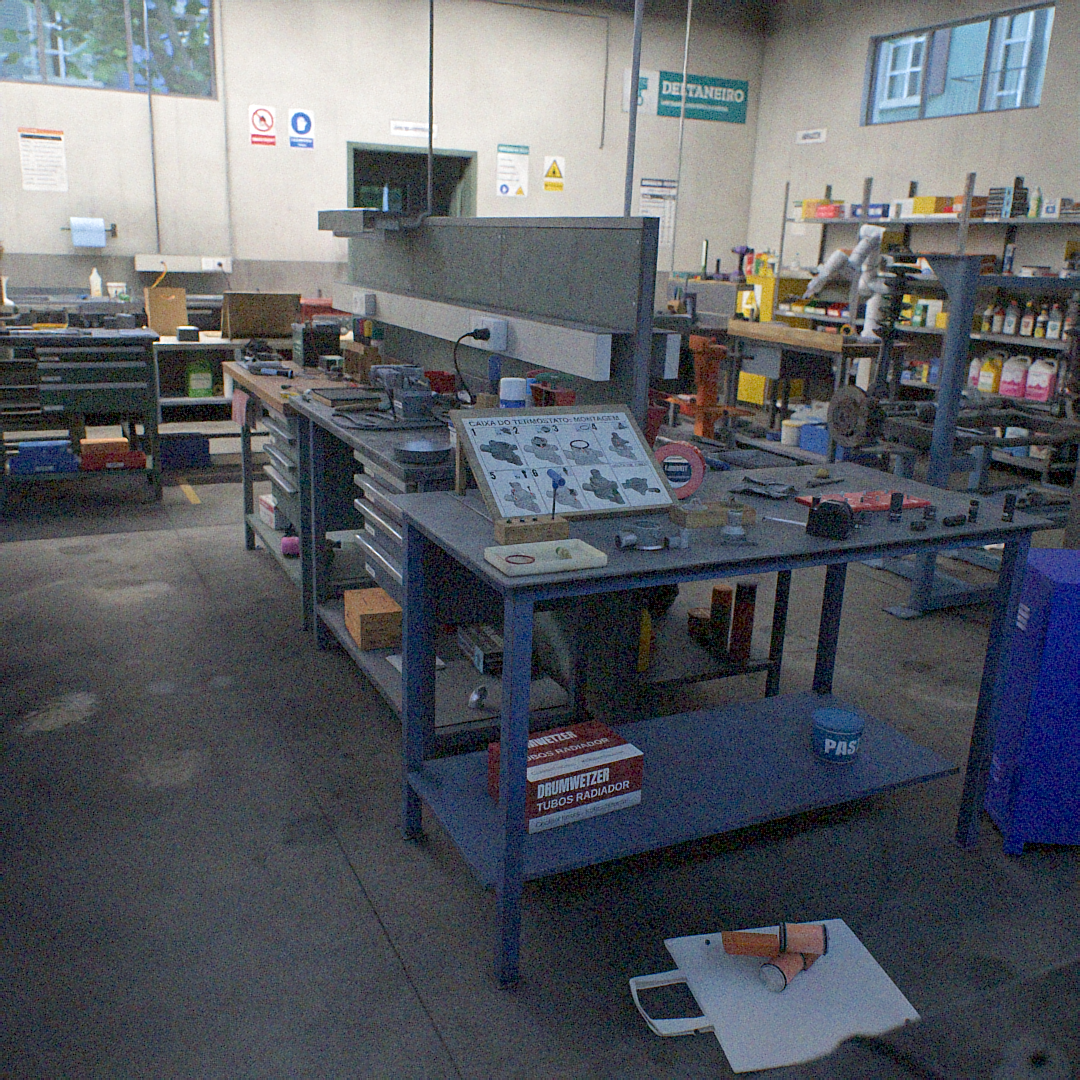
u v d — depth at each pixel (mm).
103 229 7613
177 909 2281
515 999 2052
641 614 2935
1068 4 6984
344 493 3872
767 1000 2059
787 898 2406
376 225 3902
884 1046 727
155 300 6342
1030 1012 772
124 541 4907
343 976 2096
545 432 2384
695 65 9524
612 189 9496
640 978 2106
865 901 2407
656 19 9242
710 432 6417
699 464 2425
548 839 2278
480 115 8791
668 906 2360
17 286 7649
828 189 9171
